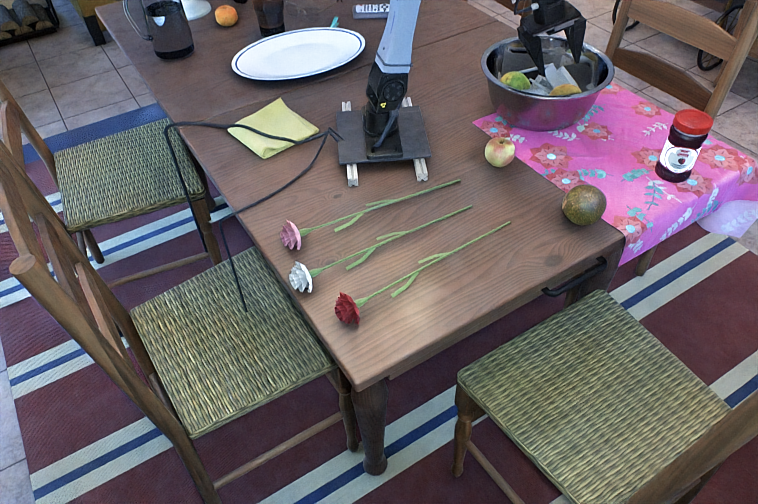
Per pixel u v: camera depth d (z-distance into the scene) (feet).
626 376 3.911
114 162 5.745
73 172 5.654
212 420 3.789
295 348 4.153
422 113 4.443
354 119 4.261
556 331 4.182
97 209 5.265
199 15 5.722
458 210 3.647
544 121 4.042
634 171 3.881
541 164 3.964
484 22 5.462
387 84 3.743
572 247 3.422
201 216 5.600
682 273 6.516
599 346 4.083
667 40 10.259
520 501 4.181
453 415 5.411
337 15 5.666
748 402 2.039
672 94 5.282
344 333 3.046
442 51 5.103
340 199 3.784
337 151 4.144
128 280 5.804
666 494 2.635
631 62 5.525
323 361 4.070
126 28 5.616
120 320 4.343
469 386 3.904
